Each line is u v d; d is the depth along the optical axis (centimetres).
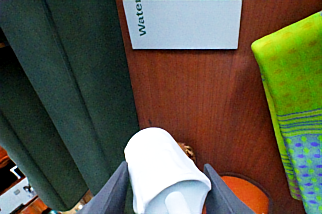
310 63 10.0
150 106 22.5
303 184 14.2
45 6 19.3
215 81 15.7
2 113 33.7
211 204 8.5
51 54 22.5
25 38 22.2
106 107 29.3
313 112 11.6
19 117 36.0
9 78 33.4
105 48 25.9
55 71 23.8
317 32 9.0
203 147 20.9
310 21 9.1
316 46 9.3
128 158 10.9
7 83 33.2
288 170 15.2
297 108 11.8
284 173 16.6
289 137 13.3
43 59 23.1
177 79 17.9
